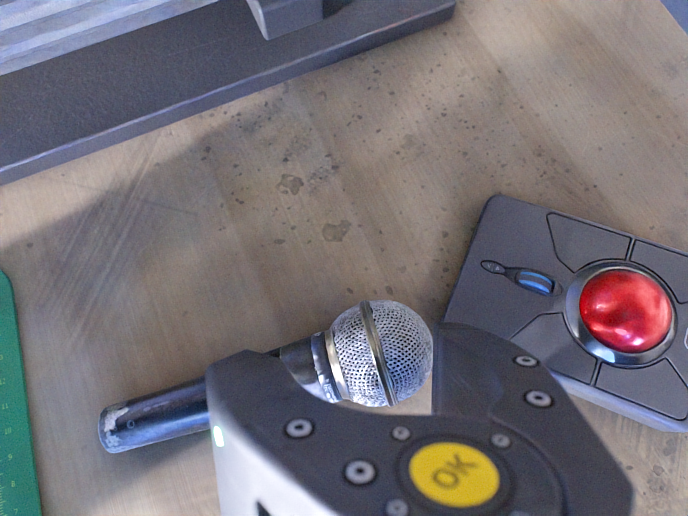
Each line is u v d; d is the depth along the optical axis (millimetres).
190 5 270
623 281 228
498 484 102
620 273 233
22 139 284
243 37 302
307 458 111
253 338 263
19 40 249
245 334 264
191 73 295
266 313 267
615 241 251
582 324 236
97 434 250
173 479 244
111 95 291
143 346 263
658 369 230
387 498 99
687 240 275
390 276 272
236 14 307
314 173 291
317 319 266
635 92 303
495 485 101
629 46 313
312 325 265
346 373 216
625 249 249
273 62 296
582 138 295
